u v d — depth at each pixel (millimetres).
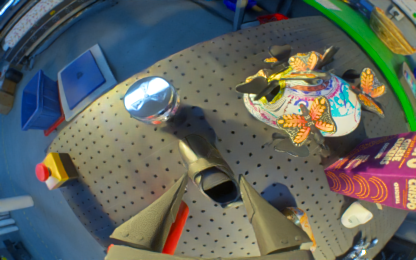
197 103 259
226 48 279
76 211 222
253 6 1088
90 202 228
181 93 262
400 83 247
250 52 277
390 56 269
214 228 225
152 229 80
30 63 1220
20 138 1003
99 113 257
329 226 221
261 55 277
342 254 197
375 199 115
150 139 249
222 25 1185
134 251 53
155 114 158
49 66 1161
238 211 231
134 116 159
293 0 714
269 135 251
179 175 241
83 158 243
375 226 206
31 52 1017
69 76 908
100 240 212
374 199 117
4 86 822
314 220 224
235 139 250
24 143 994
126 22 1223
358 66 283
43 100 707
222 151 247
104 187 235
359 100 101
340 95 124
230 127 253
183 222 176
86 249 823
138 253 52
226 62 273
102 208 227
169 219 102
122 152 246
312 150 247
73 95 876
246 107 256
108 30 1210
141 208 230
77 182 234
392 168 98
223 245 219
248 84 166
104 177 238
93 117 256
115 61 1123
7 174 897
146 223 85
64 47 1207
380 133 252
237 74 268
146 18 1223
